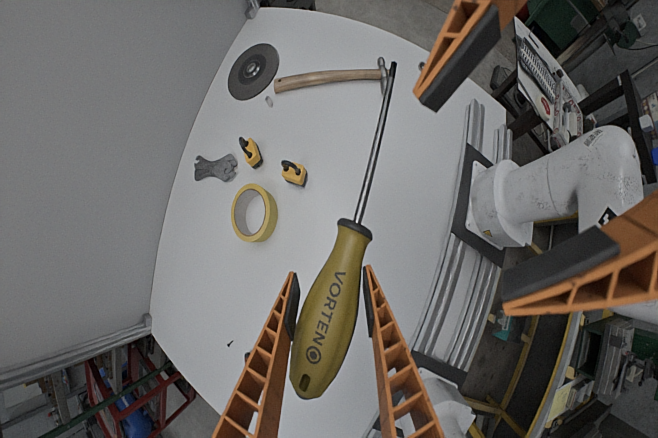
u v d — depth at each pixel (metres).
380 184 0.373
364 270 0.105
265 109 0.425
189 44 0.335
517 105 0.908
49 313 0.124
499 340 0.890
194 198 0.441
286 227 0.396
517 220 0.196
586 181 0.067
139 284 0.401
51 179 0.119
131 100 0.252
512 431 0.612
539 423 0.233
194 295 0.423
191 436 1.207
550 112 0.355
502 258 0.275
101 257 0.263
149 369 0.716
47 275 0.124
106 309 0.286
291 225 0.394
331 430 0.348
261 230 0.353
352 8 1.243
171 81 0.335
